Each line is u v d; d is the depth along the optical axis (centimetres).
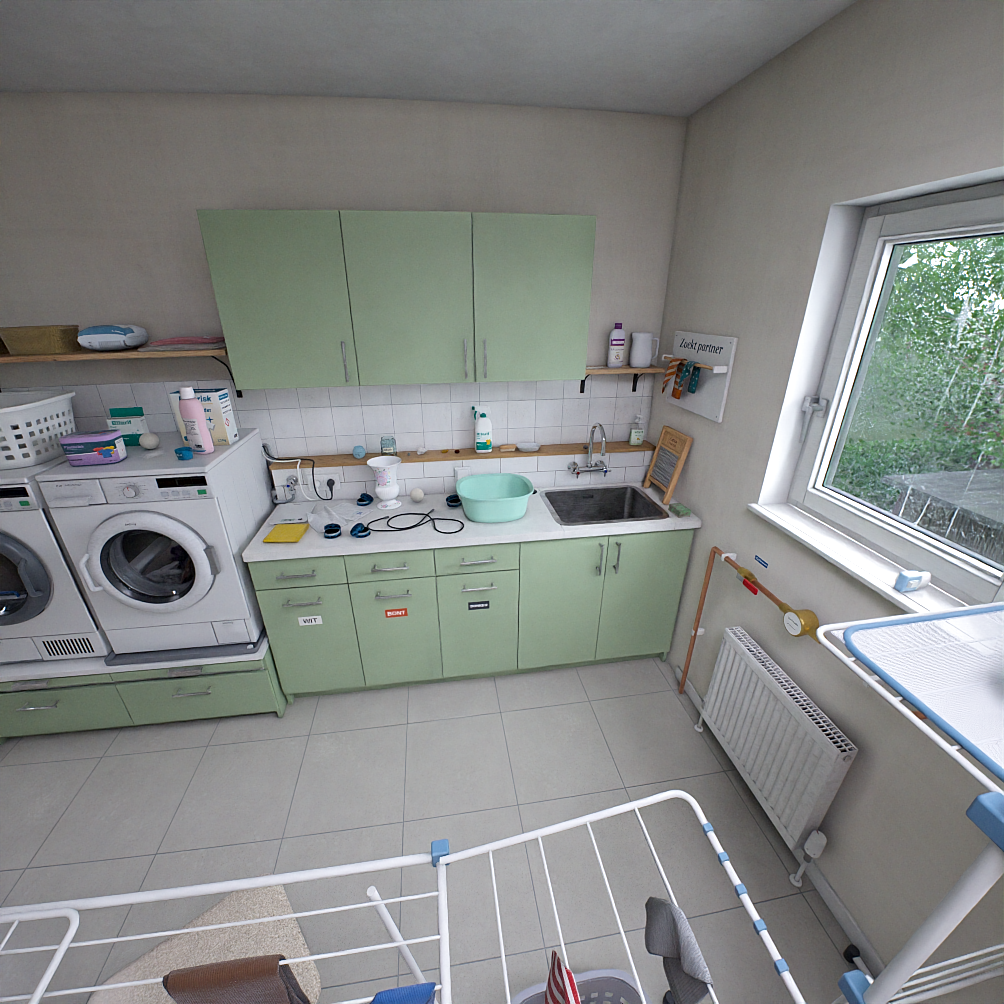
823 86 127.1
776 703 151.0
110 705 193.0
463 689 228.8
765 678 155.7
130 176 174.3
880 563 129.4
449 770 188.5
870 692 126.2
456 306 181.7
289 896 146.6
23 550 163.5
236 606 188.9
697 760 191.7
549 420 241.6
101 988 62.3
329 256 168.0
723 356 180.2
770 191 151.0
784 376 151.4
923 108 101.5
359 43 137.6
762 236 156.4
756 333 163.1
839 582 134.8
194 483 165.0
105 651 188.8
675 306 215.6
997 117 87.8
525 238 175.2
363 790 180.4
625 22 127.3
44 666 185.4
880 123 111.9
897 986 54.9
